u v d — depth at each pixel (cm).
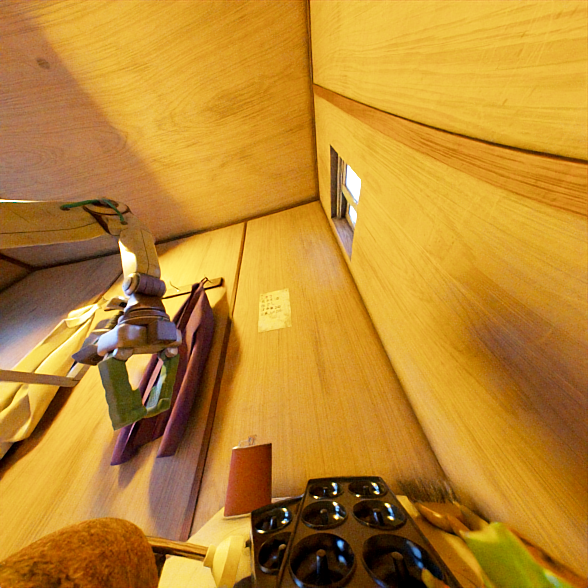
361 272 57.6
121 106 83.3
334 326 59.2
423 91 23.0
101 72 77.2
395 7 26.6
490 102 16.6
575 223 13.1
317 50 65.7
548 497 19.4
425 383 34.0
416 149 24.4
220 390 55.7
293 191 113.6
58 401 68.7
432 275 25.8
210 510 41.0
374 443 40.2
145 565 12.4
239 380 56.0
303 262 83.0
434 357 29.4
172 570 25.2
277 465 42.0
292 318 65.3
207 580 22.5
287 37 72.6
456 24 19.0
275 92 81.6
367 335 54.7
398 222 31.5
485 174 17.0
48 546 12.2
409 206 27.9
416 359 35.1
